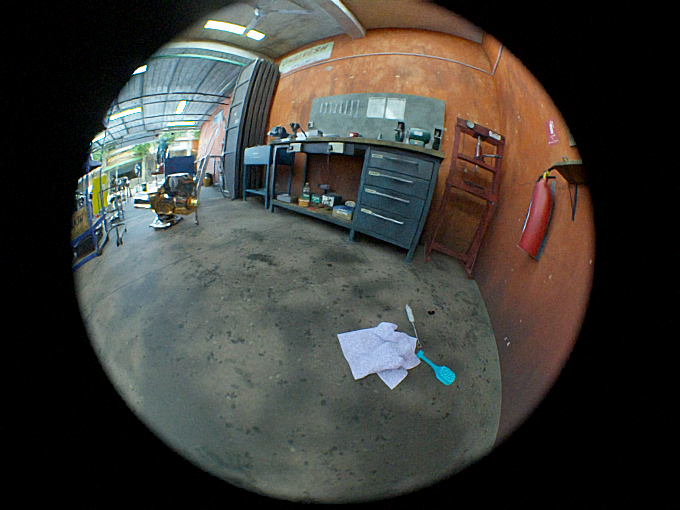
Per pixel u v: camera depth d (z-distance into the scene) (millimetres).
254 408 246
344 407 303
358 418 267
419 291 886
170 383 169
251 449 110
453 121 1021
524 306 349
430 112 1091
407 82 1064
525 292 378
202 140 4373
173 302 464
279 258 1005
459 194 1281
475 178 1123
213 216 1526
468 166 1126
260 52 1310
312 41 1187
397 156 990
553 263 200
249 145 2171
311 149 1335
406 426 219
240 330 489
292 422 236
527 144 342
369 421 255
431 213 1515
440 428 171
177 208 1033
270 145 1663
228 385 283
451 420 184
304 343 509
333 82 1480
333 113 1642
